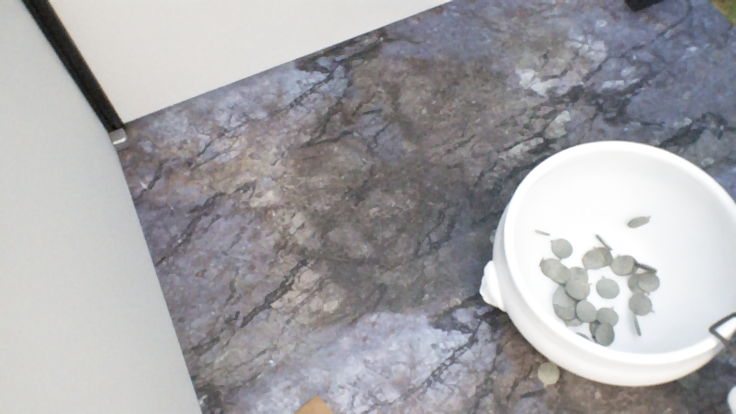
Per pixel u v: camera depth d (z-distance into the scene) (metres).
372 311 0.786
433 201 0.850
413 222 0.837
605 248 0.753
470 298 0.788
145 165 0.894
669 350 0.677
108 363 0.479
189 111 0.933
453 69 0.946
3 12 0.604
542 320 0.608
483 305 0.783
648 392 0.729
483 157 0.876
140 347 0.590
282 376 0.755
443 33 0.977
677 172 0.688
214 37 0.874
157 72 0.881
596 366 0.609
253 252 0.828
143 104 0.915
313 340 0.773
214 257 0.827
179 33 0.846
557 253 0.749
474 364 0.751
